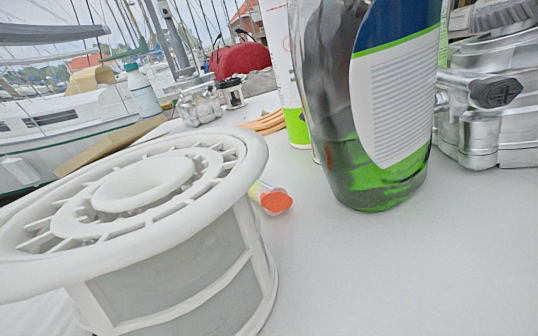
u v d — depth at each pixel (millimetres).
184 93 546
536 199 197
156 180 162
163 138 200
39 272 91
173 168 158
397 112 179
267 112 544
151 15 2532
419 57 176
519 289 149
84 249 94
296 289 170
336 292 162
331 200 243
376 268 171
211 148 173
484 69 212
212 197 106
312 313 154
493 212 192
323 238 204
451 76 220
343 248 191
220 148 181
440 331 135
